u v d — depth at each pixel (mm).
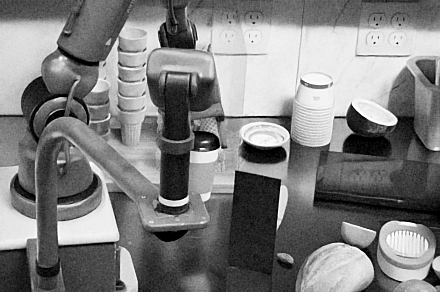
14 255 1505
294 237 1863
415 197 1968
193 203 1081
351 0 2157
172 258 1788
